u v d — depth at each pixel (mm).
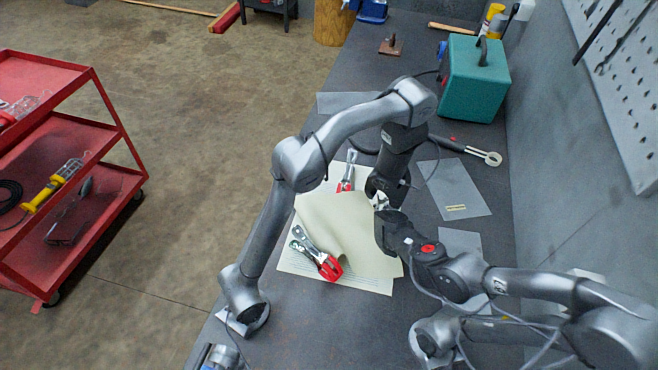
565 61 949
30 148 1713
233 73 3018
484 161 1184
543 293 451
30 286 1481
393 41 1597
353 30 1729
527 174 1015
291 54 3257
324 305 844
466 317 594
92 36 3298
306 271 898
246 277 685
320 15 3220
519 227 982
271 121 2640
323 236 890
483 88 1190
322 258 860
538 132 1010
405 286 884
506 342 548
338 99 1363
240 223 2048
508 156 1205
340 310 838
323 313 831
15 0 3686
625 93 639
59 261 1709
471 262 580
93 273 1812
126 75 2928
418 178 1121
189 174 2269
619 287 561
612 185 638
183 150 2404
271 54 3241
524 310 842
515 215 1028
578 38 872
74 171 1633
